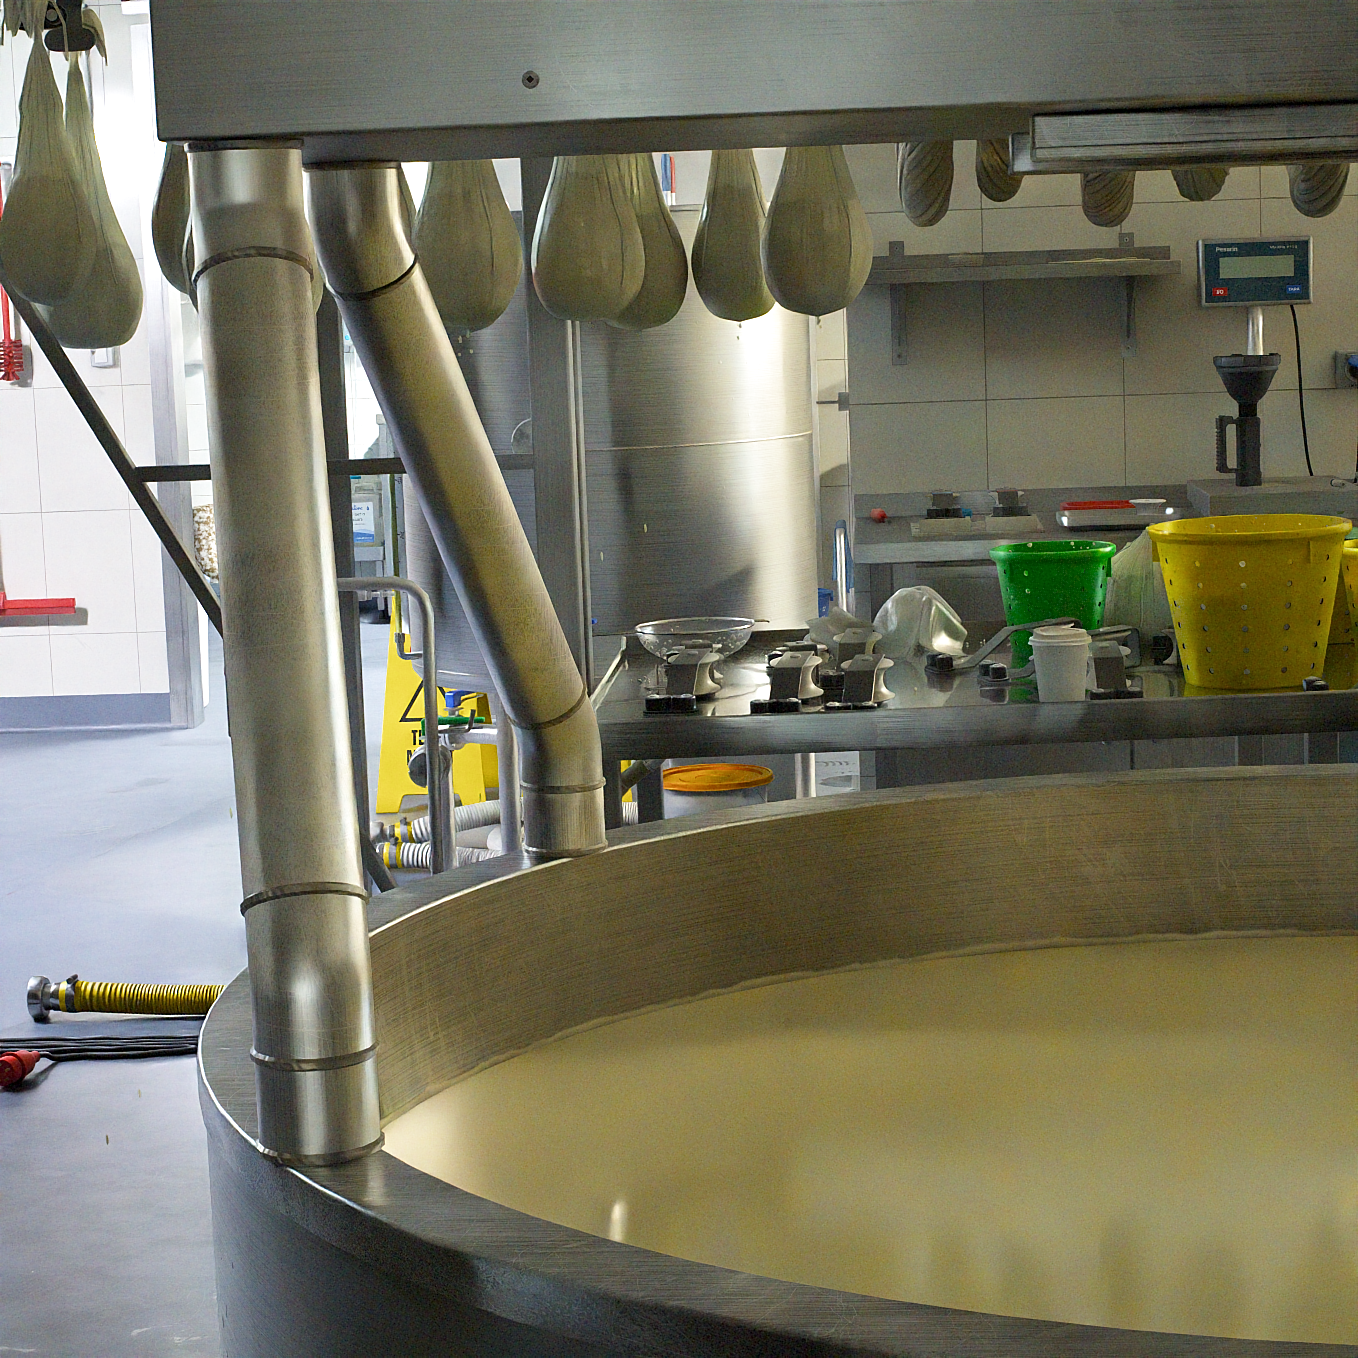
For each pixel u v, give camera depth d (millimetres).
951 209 6212
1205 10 1893
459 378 2500
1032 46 1903
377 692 10325
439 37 1926
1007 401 6259
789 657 4092
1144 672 4197
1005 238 6213
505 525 2582
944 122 2092
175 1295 4199
